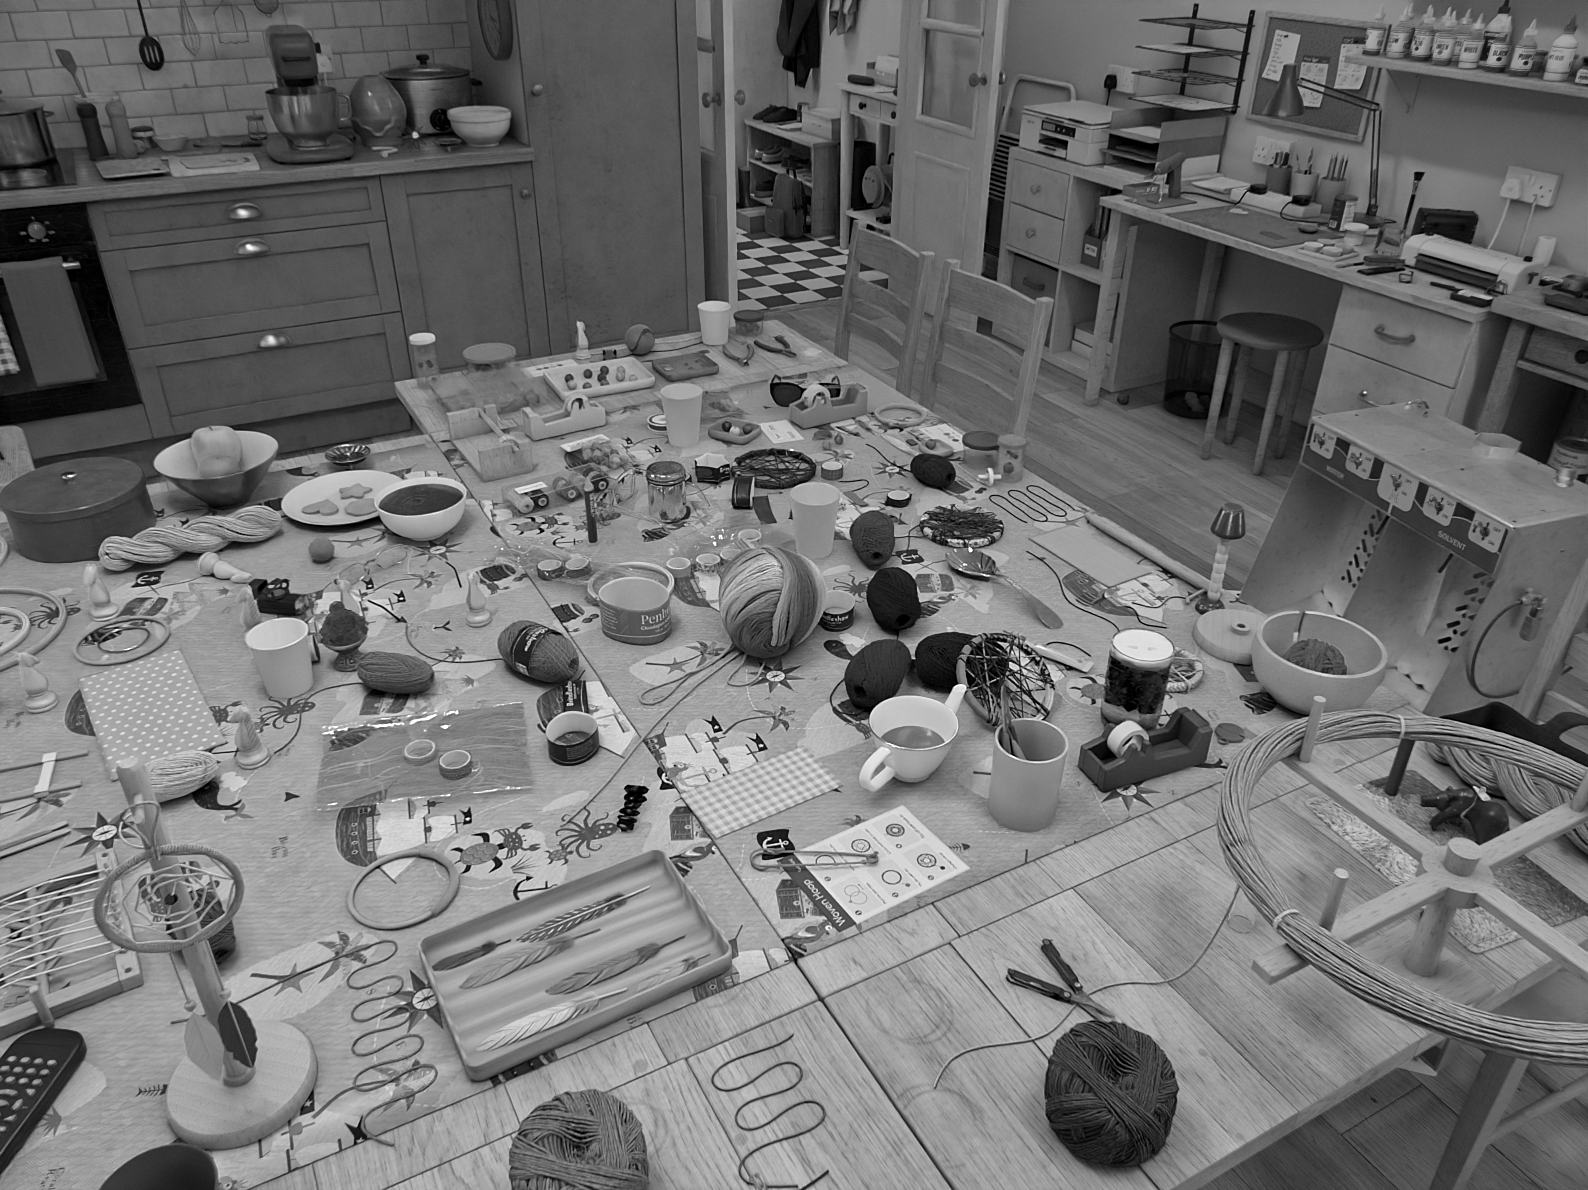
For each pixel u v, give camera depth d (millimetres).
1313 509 2267
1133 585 1784
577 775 1396
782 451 2162
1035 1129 1008
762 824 1327
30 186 3241
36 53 3565
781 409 2361
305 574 1789
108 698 1513
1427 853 1098
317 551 1797
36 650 1601
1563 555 1861
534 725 1477
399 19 3985
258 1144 988
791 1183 964
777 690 1545
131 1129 998
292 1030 1063
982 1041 1084
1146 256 4260
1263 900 1021
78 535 1796
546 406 2368
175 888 902
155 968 1145
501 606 1716
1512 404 3264
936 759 1354
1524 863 1284
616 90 3875
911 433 2259
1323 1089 1044
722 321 2655
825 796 1368
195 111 3826
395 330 3879
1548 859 1293
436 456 2156
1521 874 1270
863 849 1293
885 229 5794
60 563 1811
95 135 3528
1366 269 3268
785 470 2118
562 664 1521
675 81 3954
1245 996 1130
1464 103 3476
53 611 1694
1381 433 2083
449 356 4012
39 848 1284
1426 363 3140
